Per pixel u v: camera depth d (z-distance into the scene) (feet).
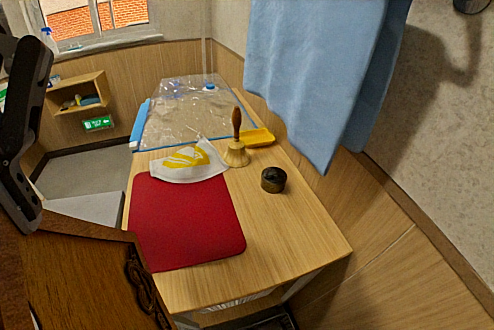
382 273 0.910
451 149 0.539
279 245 1.173
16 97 0.190
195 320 2.193
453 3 0.393
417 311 0.667
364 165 0.983
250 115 2.480
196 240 1.153
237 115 1.490
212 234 1.196
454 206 0.541
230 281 0.982
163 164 1.609
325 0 0.614
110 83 4.645
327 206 1.396
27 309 0.168
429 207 0.649
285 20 0.932
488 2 0.292
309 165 1.558
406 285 0.748
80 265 0.370
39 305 0.204
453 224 0.544
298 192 1.526
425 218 0.653
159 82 5.191
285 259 1.099
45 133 4.577
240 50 2.726
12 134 0.196
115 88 4.790
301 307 2.102
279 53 1.067
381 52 0.594
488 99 0.385
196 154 1.645
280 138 1.995
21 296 0.170
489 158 0.409
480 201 0.445
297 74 0.978
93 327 0.292
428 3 0.472
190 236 1.171
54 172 4.655
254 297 2.310
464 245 0.496
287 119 1.169
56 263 0.296
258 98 2.381
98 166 5.037
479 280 0.414
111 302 0.405
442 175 0.585
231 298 0.909
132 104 5.281
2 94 2.735
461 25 0.398
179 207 1.337
